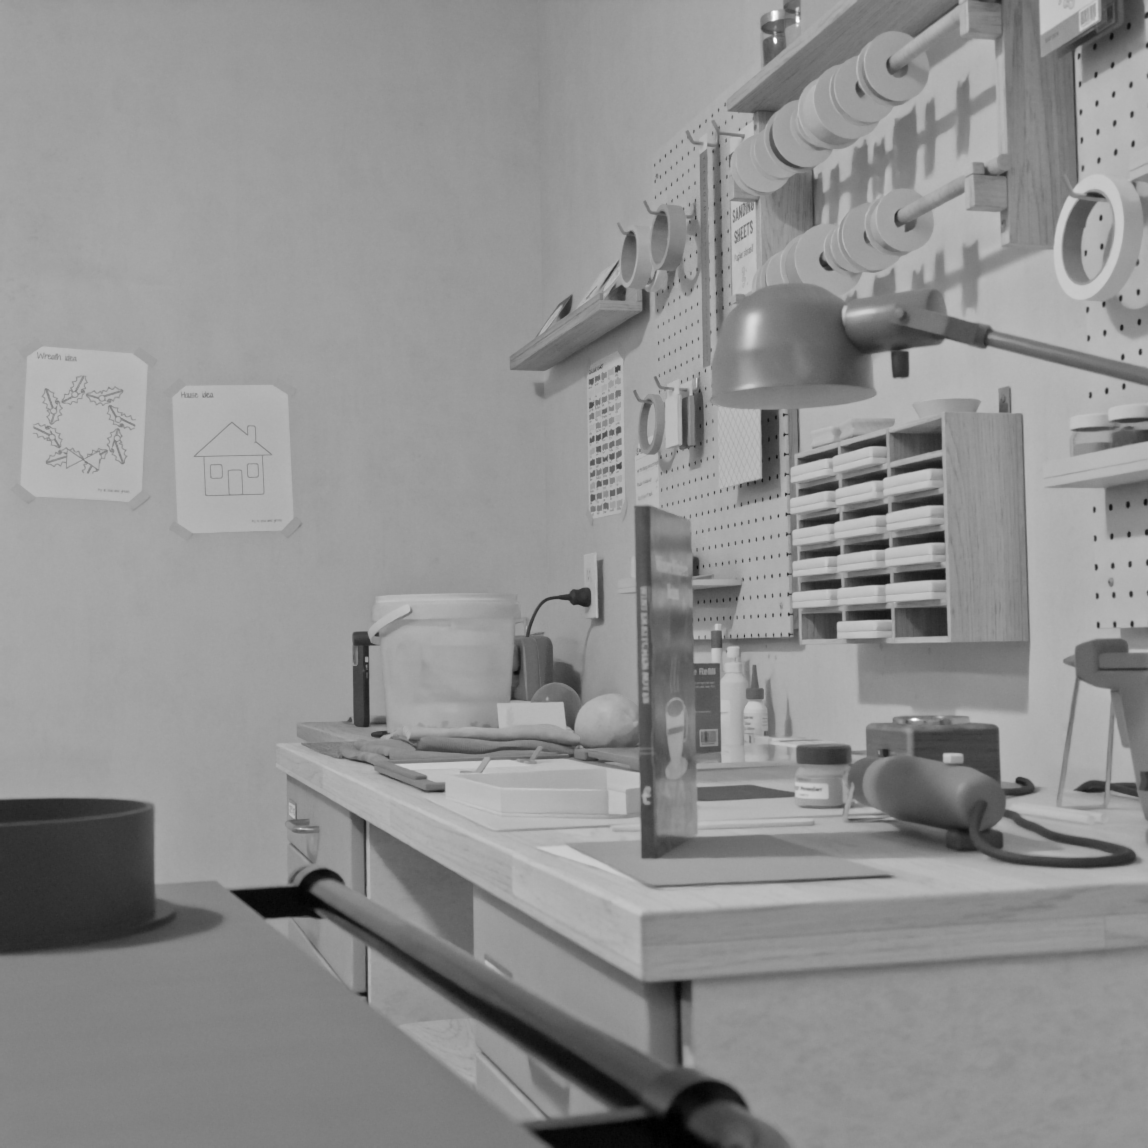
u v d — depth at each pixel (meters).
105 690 3.155
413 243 3.353
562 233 3.272
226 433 3.237
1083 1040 0.924
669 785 1.086
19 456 3.137
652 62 2.750
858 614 1.868
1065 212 1.469
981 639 1.643
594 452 3.068
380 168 3.344
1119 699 1.263
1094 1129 0.923
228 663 3.216
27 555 3.132
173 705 3.186
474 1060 1.646
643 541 1.052
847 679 2.055
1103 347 1.494
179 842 3.175
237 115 3.276
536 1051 0.597
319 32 3.326
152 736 3.173
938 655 1.835
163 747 3.177
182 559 3.204
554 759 1.880
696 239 2.486
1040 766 1.640
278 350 3.272
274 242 3.281
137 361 3.201
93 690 3.150
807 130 1.877
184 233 3.238
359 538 3.294
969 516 1.647
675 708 1.112
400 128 3.359
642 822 1.045
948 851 1.071
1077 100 1.575
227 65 3.276
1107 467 1.385
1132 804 1.352
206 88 3.263
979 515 1.649
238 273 3.260
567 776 1.516
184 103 3.251
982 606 1.645
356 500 3.296
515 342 3.397
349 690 3.273
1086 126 1.518
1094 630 1.551
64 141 3.189
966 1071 0.905
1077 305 1.576
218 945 0.761
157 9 3.247
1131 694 1.233
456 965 0.704
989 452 1.656
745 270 2.253
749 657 2.358
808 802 1.343
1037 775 1.645
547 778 1.511
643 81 2.795
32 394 3.148
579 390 3.164
